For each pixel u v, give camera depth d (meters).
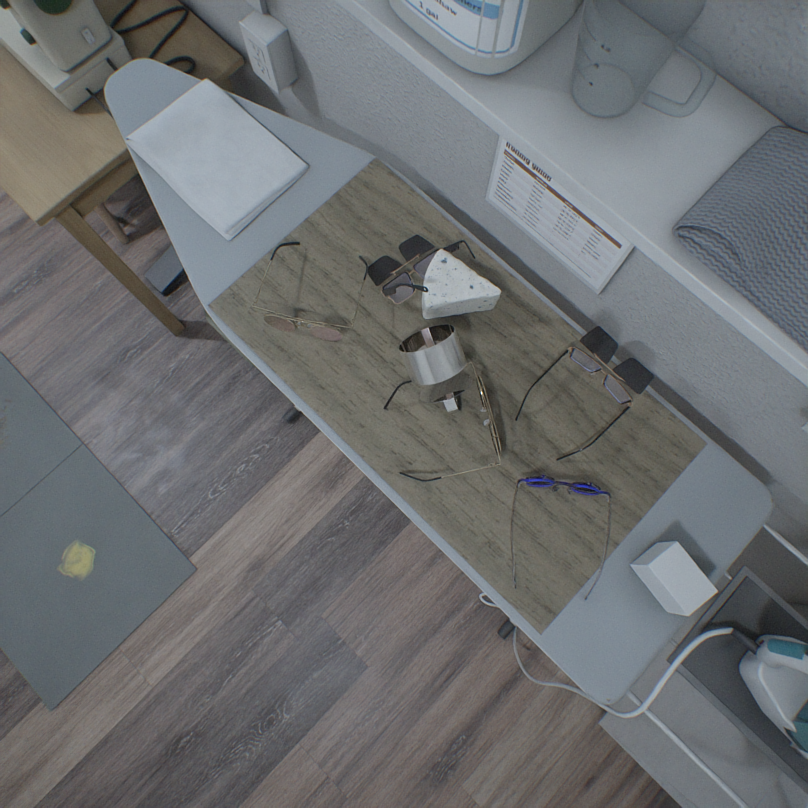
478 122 0.856
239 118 1.008
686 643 0.827
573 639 0.815
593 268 0.898
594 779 1.593
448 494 0.862
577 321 1.060
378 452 0.877
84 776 1.593
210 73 1.247
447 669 1.658
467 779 1.593
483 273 0.945
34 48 1.172
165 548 1.730
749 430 0.915
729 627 0.829
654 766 1.201
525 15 0.486
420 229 0.964
